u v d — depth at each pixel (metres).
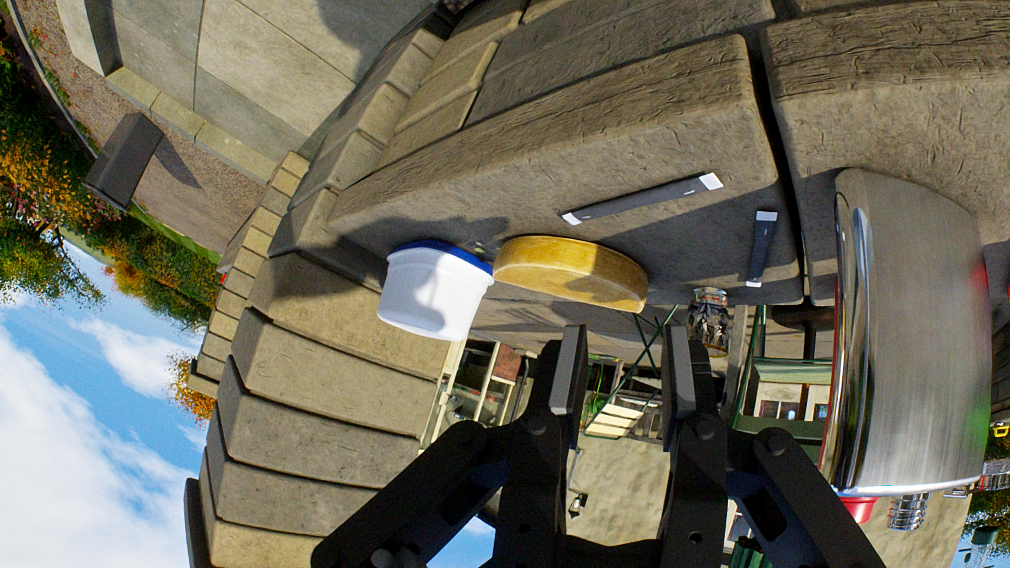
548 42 0.345
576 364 0.112
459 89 0.438
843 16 0.109
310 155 1.589
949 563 1.027
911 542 1.567
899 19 0.087
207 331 1.318
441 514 0.091
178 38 0.902
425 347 0.596
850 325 0.111
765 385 3.665
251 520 0.357
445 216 0.332
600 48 0.269
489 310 3.705
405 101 0.585
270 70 1.039
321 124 1.312
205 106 1.349
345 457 0.476
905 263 0.105
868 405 0.093
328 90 1.096
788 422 0.755
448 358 5.188
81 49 0.786
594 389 5.118
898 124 0.099
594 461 4.602
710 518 0.059
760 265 0.235
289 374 0.438
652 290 0.359
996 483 0.051
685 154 0.174
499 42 0.455
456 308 0.387
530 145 0.223
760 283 0.264
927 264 0.101
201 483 0.456
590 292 0.314
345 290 0.508
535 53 0.357
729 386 1.471
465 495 0.096
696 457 0.076
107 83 1.062
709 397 0.095
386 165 0.494
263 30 0.858
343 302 0.504
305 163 1.623
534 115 0.236
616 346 3.711
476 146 0.269
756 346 1.969
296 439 0.429
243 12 0.788
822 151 0.133
